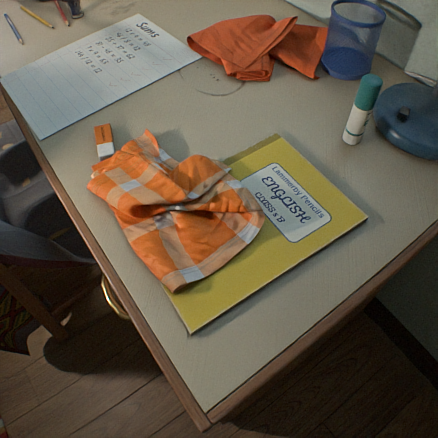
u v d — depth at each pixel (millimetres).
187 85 566
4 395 1008
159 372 1039
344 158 471
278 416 962
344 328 1085
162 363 341
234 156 472
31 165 880
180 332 356
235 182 428
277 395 992
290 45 609
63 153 496
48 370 1050
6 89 586
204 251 392
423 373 987
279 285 378
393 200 431
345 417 949
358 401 970
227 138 500
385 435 913
